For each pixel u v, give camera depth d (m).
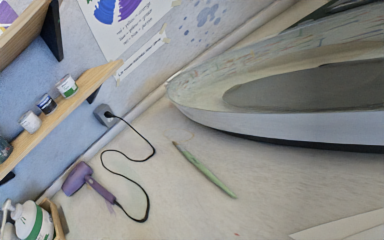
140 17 0.557
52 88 0.545
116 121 0.681
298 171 0.359
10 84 0.498
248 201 0.355
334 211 0.320
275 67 0.467
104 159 0.629
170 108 0.611
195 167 0.428
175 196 0.409
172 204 0.402
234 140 0.432
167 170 0.456
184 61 0.671
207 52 0.665
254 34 0.671
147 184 0.461
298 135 0.336
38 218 0.501
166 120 0.580
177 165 0.452
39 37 0.480
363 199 0.321
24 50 0.479
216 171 0.404
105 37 0.542
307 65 0.439
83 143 0.667
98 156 0.665
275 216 0.334
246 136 0.409
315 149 0.372
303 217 0.325
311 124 0.311
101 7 0.508
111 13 0.523
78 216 0.534
